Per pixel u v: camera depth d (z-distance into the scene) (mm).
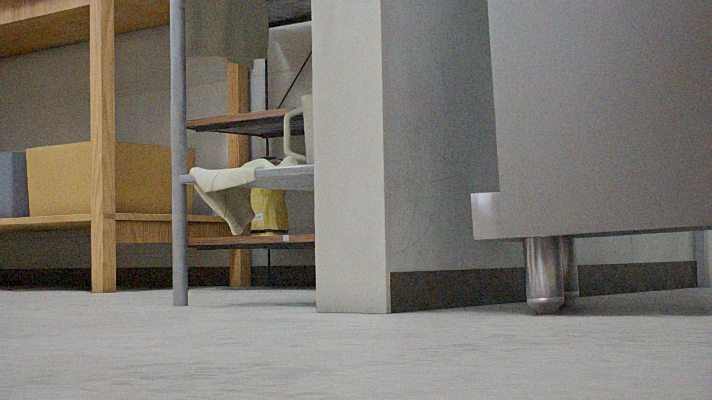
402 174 1733
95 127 3031
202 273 3579
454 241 1837
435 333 1241
